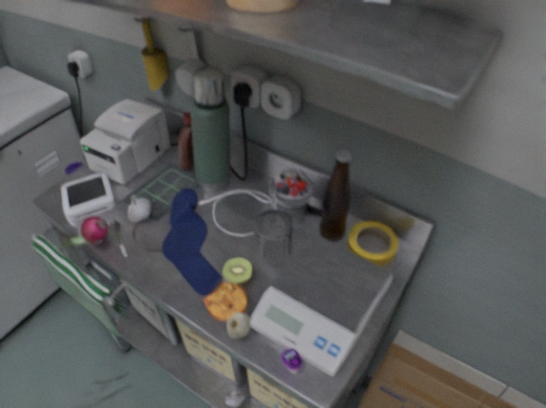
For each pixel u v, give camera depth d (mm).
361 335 773
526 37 553
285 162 1017
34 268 1599
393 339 1235
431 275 979
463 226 839
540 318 851
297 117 927
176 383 1530
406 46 491
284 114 891
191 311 802
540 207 704
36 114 1333
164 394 1495
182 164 1068
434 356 1148
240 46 892
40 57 1473
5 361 1534
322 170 983
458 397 1133
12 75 1531
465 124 703
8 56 1654
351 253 847
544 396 988
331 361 712
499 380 1060
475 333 1007
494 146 694
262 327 762
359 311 752
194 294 830
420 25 551
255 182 1071
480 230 818
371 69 442
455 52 489
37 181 1456
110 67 1231
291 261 896
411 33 525
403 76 430
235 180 1075
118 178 1041
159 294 827
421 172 823
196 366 1381
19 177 1379
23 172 1386
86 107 1483
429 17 580
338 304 762
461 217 828
